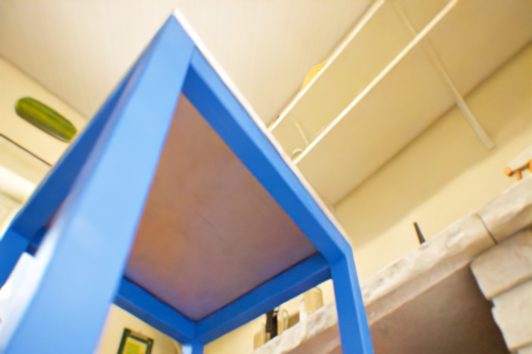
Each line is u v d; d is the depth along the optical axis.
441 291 0.645
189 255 0.554
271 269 0.578
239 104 0.382
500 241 0.554
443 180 1.275
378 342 0.773
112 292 0.158
